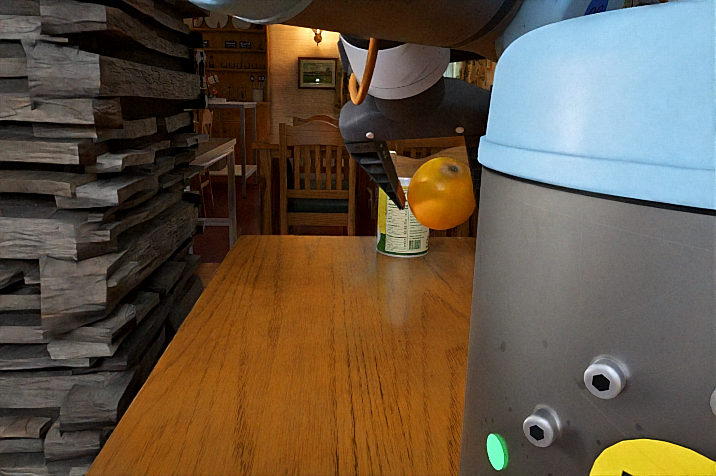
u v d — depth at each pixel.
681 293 0.056
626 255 0.060
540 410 0.071
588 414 0.066
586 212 0.063
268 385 0.428
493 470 0.084
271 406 0.399
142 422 0.375
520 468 0.077
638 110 0.057
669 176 0.055
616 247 0.061
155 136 0.883
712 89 0.052
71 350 0.636
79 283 0.623
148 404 0.397
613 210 0.060
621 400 0.062
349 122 0.410
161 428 0.369
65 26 0.563
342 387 0.427
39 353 0.649
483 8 0.198
